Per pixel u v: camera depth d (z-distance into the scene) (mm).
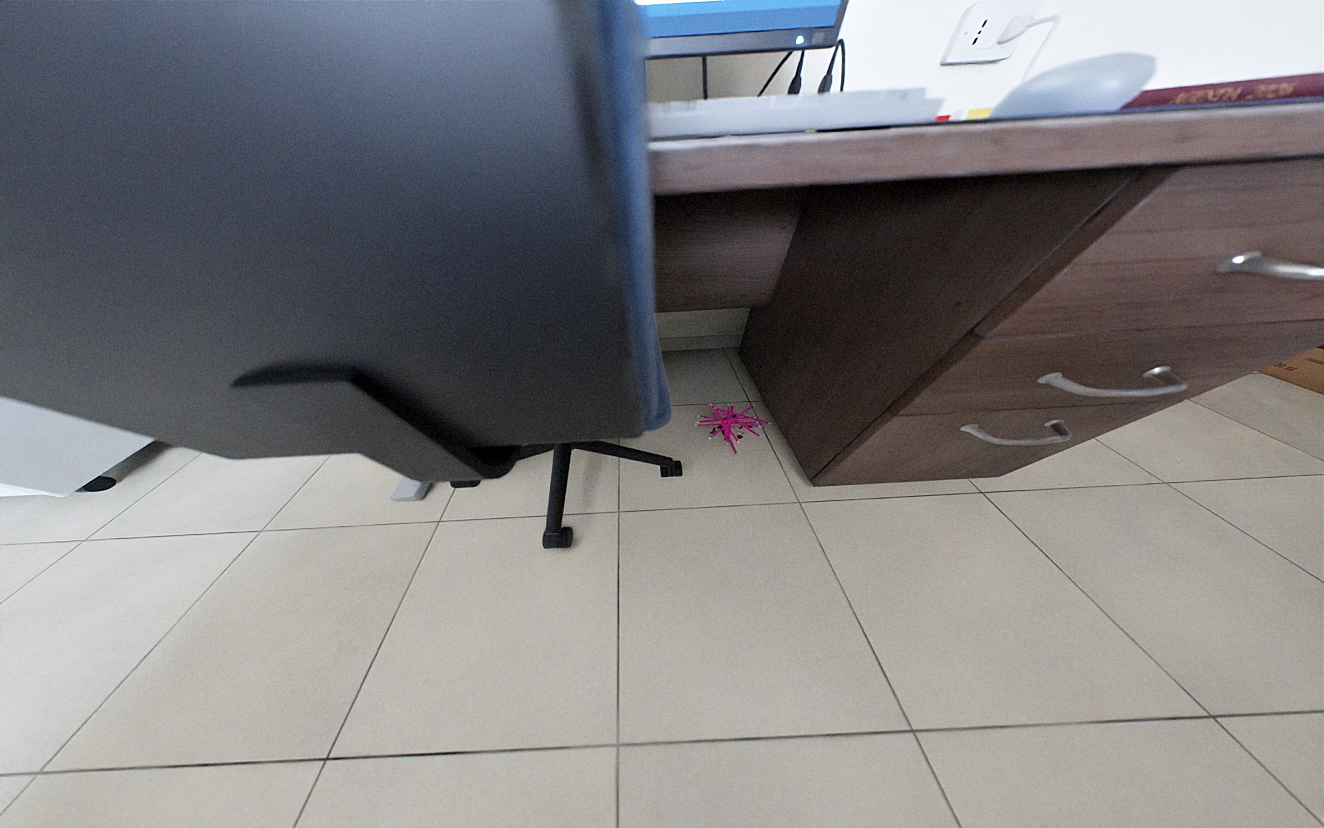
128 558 667
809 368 654
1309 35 590
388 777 415
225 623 563
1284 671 452
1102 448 766
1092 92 227
